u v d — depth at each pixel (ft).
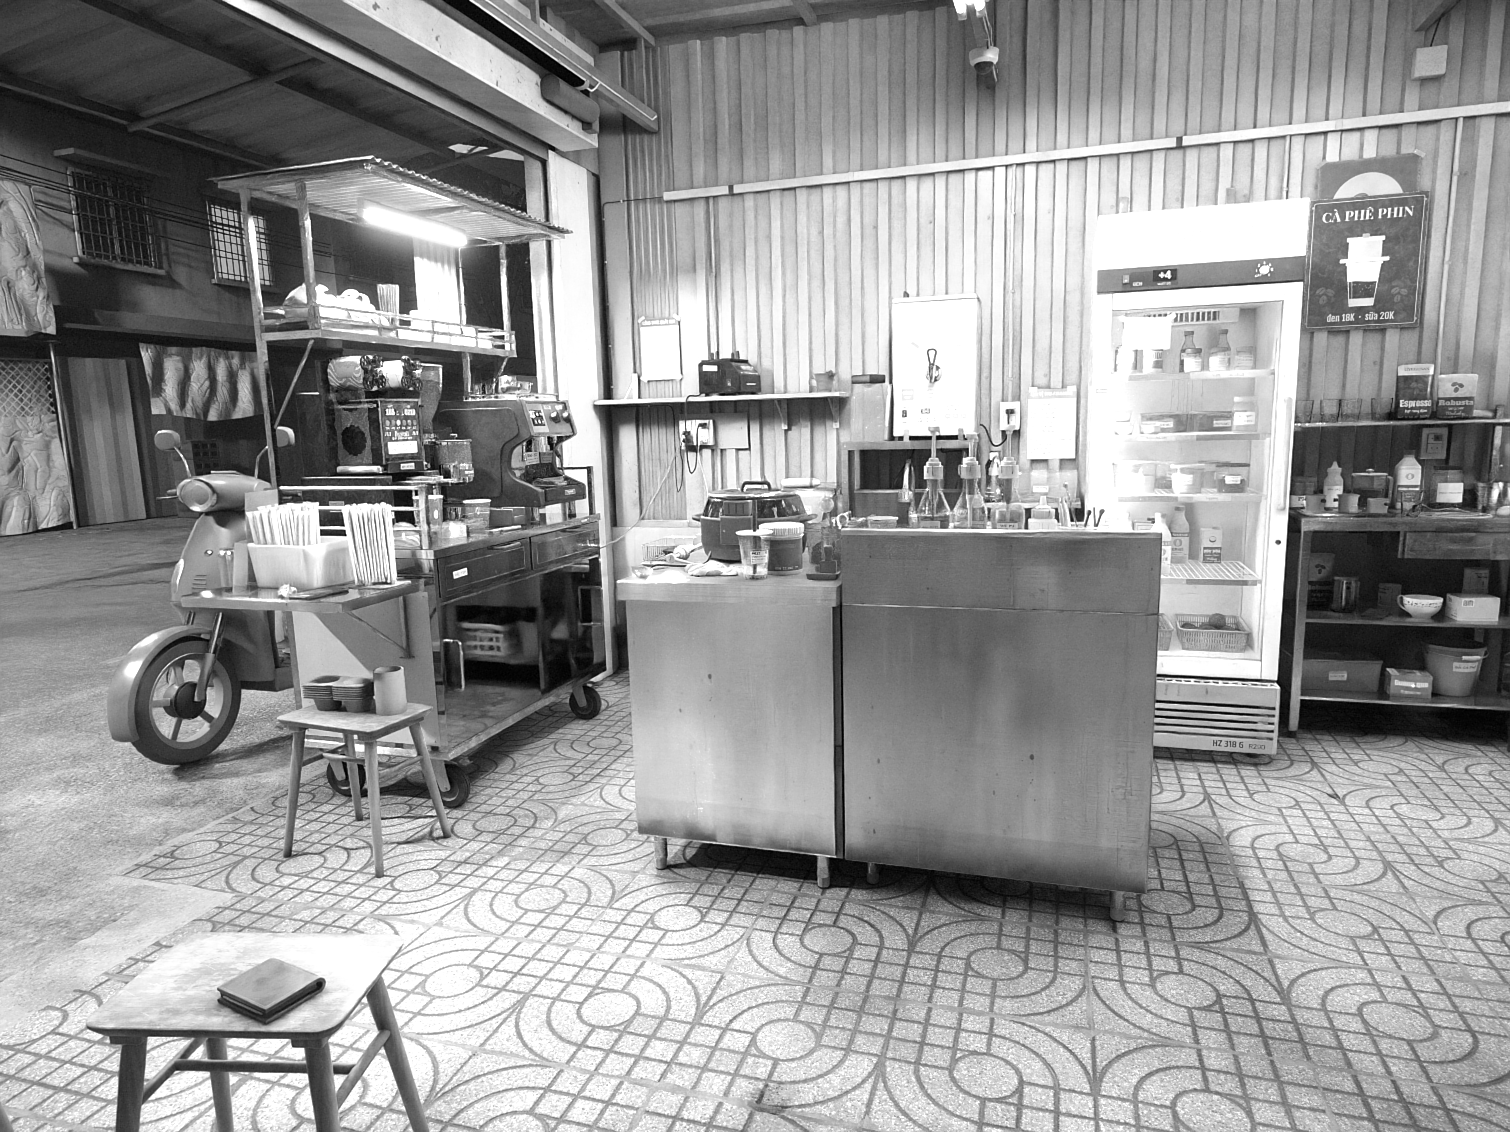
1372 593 12.807
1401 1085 5.862
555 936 7.845
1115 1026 6.500
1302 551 11.645
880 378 13.766
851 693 8.078
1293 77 12.153
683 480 15.653
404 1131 5.711
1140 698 7.367
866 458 14.663
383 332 10.820
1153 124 12.699
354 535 9.301
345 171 9.265
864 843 8.266
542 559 11.882
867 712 8.062
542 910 8.273
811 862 9.027
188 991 4.754
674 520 15.771
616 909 8.254
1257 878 8.482
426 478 10.332
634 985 7.130
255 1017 4.499
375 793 8.956
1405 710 12.916
